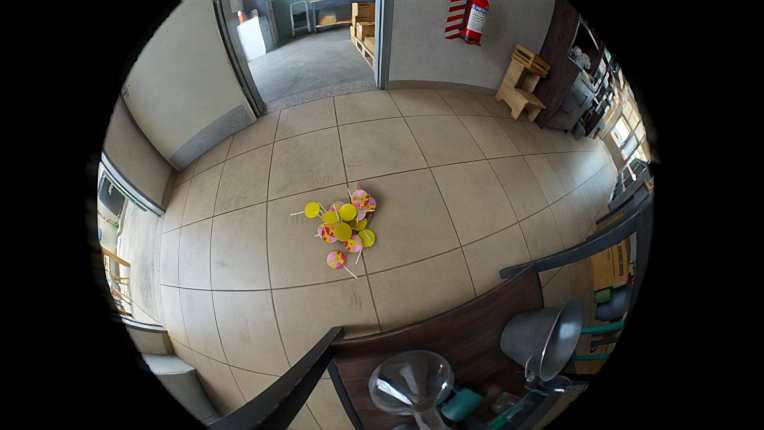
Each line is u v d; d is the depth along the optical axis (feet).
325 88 3.772
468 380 0.877
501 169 2.784
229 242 2.085
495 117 3.553
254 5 3.622
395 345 1.100
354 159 2.742
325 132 3.016
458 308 1.258
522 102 3.132
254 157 2.787
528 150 3.127
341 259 2.063
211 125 2.526
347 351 1.067
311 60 4.918
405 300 1.891
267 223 2.253
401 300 1.891
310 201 2.417
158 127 1.350
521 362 0.619
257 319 1.657
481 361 0.961
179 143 2.158
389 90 3.714
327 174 2.614
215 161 2.793
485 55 2.851
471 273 2.015
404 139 2.961
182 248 1.911
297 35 8.360
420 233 2.253
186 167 2.778
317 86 3.844
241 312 1.660
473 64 3.162
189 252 1.908
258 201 2.398
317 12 7.023
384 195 2.479
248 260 2.002
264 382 1.190
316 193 2.472
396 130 3.057
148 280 1.265
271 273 1.958
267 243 2.132
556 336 0.627
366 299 1.892
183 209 2.265
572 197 2.620
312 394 1.229
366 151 2.818
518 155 3.009
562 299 1.626
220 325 1.486
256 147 2.900
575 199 2.600
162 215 2.143
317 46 5.957
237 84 2.214
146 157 1.346
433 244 2.191
